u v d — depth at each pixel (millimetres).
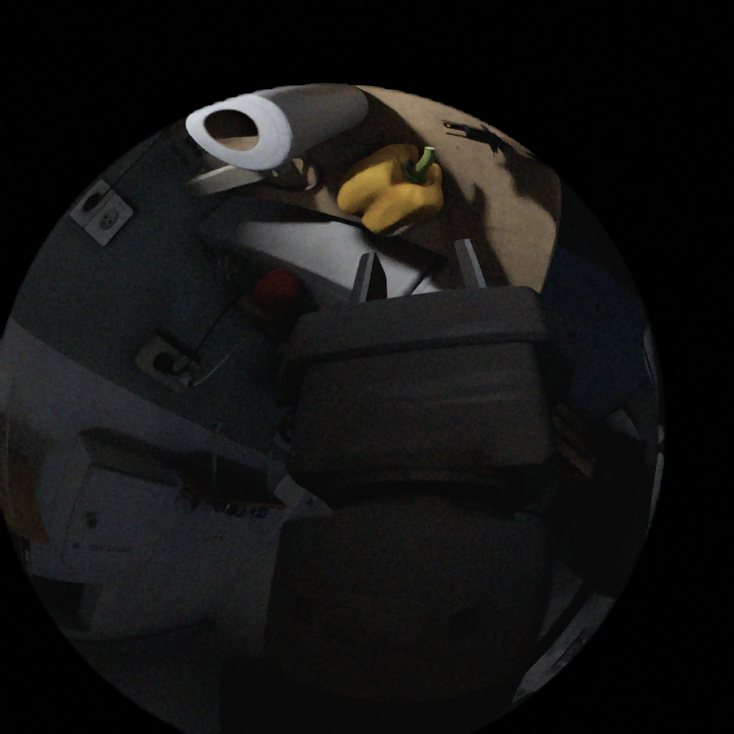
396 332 107
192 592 1651
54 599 814
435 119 146
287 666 60
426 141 191
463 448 80
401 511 77
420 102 122
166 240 550
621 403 1064
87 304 480
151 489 771
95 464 592
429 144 193
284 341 702
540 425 76
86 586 969
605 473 1615
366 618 55
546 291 1043
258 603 2061
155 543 1122
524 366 85
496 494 81
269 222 504
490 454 79
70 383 539
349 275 425
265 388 1178
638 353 715
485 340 93
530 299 90
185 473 945
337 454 98
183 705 1232
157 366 674
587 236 570
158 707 985
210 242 593
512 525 60
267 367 1117
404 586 57
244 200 553
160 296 634
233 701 80
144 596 1239
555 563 1574
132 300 577
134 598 1172
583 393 1347
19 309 289
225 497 1029
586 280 774
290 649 62
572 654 1164
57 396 518
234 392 1054
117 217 378
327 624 59
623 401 1037
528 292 92
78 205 252
